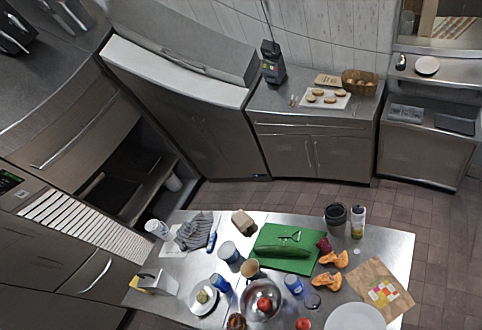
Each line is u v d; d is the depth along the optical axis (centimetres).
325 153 187.3
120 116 163.0
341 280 105.6
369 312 101.6
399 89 166.7
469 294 200.3
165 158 199.1
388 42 146.8
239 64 153.9
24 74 144.2
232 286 106.0
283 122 156.3
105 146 157.1
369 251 110.8
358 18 142.6
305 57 162.1
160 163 197.0
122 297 177.5
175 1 165.7
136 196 184.6
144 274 85.2
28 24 148.9
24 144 135.3
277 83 156.6
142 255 187.4
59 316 150.8
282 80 160.2
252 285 98.3
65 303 151.4
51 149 141.6
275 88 157.3
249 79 156.2
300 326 95.6
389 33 144.0
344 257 107.5
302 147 181.9
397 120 155.9
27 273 139.4
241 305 95.5
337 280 104.4
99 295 163.7
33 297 142.3
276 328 100.9
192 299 102.9
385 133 172.1
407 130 164.1
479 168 224.5
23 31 147.5
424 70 140.9
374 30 144.4
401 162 203.0
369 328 100.4
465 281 203.5
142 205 181.8
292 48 160.3
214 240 112.2
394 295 105.1
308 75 162.6
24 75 144.0
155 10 160.7
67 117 146.0
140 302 103.8
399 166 208.9
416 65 141.2
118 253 169.7
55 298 147.9
